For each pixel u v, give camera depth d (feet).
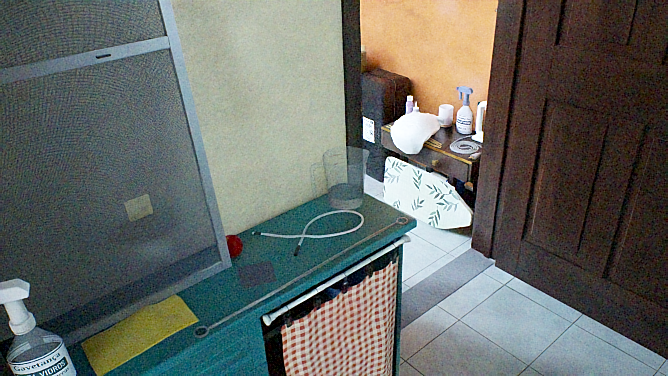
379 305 4.632
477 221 8.071
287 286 3.780
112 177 3.260
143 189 3.734
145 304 3.624
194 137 3.522
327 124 4.674
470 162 7.971
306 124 4.513
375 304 4.593
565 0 5.711
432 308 7.223
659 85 5.252
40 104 2.896
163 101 3.341
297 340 4.049
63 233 3.161
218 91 3.839
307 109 4.458
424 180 8.807
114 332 3.431
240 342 3.689
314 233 4.354
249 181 4.333
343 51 4.465
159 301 3.689
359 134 4.942
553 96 6.187
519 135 6.747
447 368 6.313
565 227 6.719
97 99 3.080
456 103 9.206
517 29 6.366
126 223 3.401
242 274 3.916
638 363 6.256
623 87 5.530
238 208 4.362
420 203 9.025
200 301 3.680
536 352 6.469
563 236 6.791
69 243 3.200
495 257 8.045
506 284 7.591
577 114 6.069
